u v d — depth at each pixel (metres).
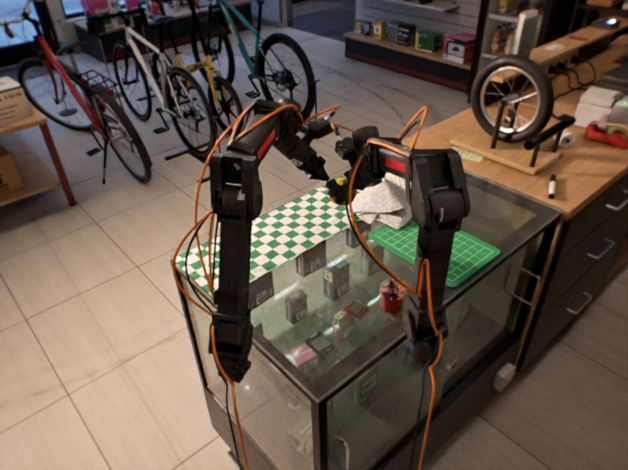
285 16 6.867
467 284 1.263
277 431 1.554
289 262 2.791
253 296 1.435
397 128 4.163
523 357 1.934
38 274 2.777
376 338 1.128
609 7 3.564
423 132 1.962
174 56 6.005
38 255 2.917
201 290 1.279
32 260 2.881
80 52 6.269
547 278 1.701
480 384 1.748
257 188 0.927
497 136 1.756
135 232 3.074
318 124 1.180
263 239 1.426
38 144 4.138
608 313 2.401
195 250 1.395
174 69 3.538
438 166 0.862
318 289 2.606
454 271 1.286
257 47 4.202
